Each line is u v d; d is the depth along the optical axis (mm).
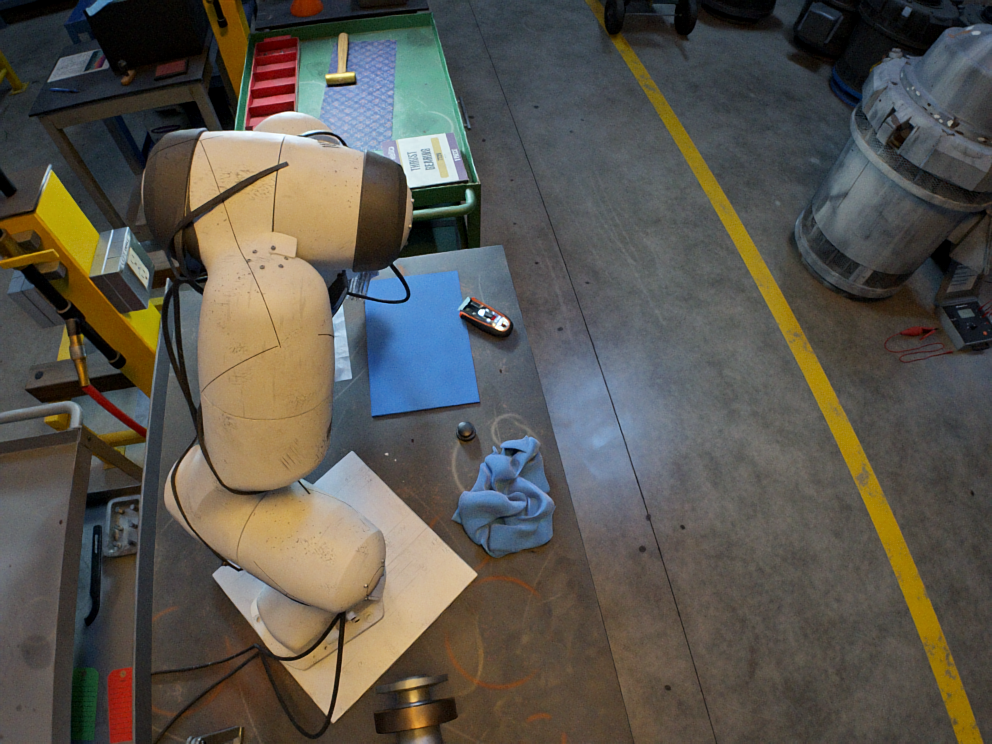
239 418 404
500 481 940
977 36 1423
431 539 885
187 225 380
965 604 1669
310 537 501
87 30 1785
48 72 3134
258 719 756
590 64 3149
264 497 519
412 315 1115
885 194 1835
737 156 2769
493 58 3145
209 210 381
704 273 2353
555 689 793
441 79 1590
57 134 1647
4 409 1934
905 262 2011
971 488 1884
